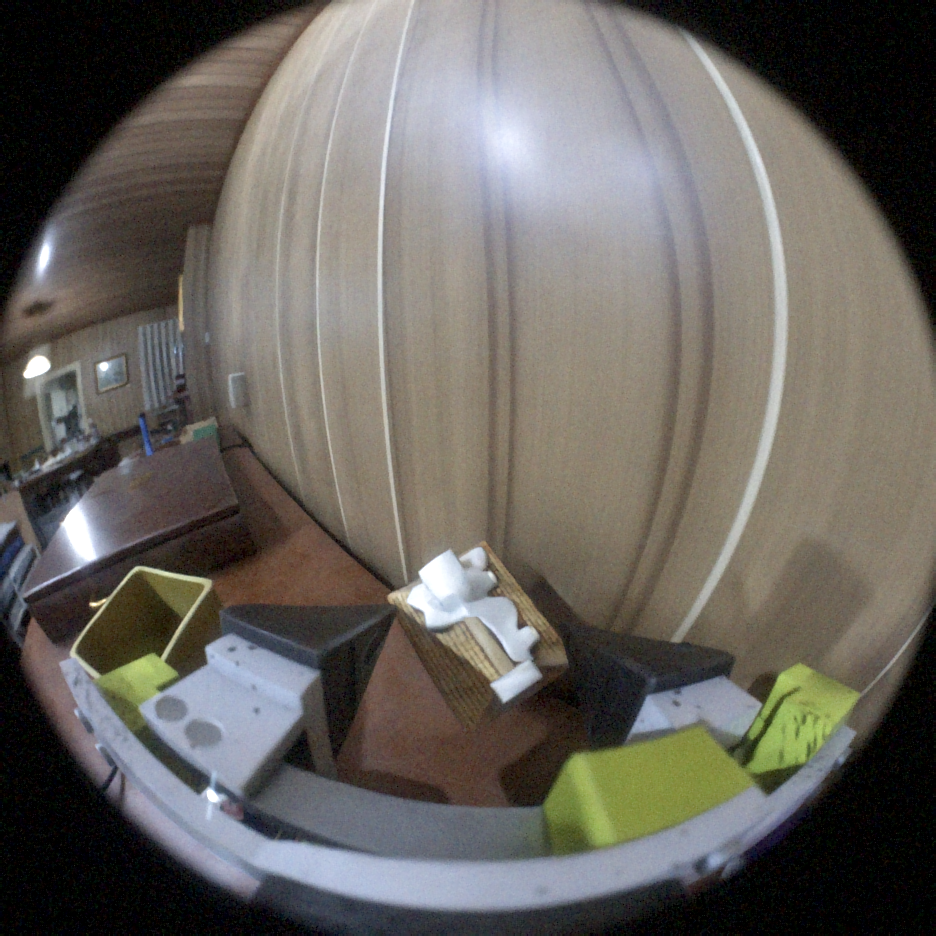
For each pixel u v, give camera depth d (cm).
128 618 8.0
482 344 12.5
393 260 14.3
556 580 13.6
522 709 13.5
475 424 14.1
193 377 176.2
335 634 5.0
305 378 26.9
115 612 7.1
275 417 39.6
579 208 7.6
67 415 235.8
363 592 23.2
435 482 17.4
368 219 14.5
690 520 8.6
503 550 15.4
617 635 7.1
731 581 7.7
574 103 5.0
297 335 26.1
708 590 8.5
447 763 10.3
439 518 18.2
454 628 8.5
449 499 17.1
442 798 8.2
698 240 5.5
